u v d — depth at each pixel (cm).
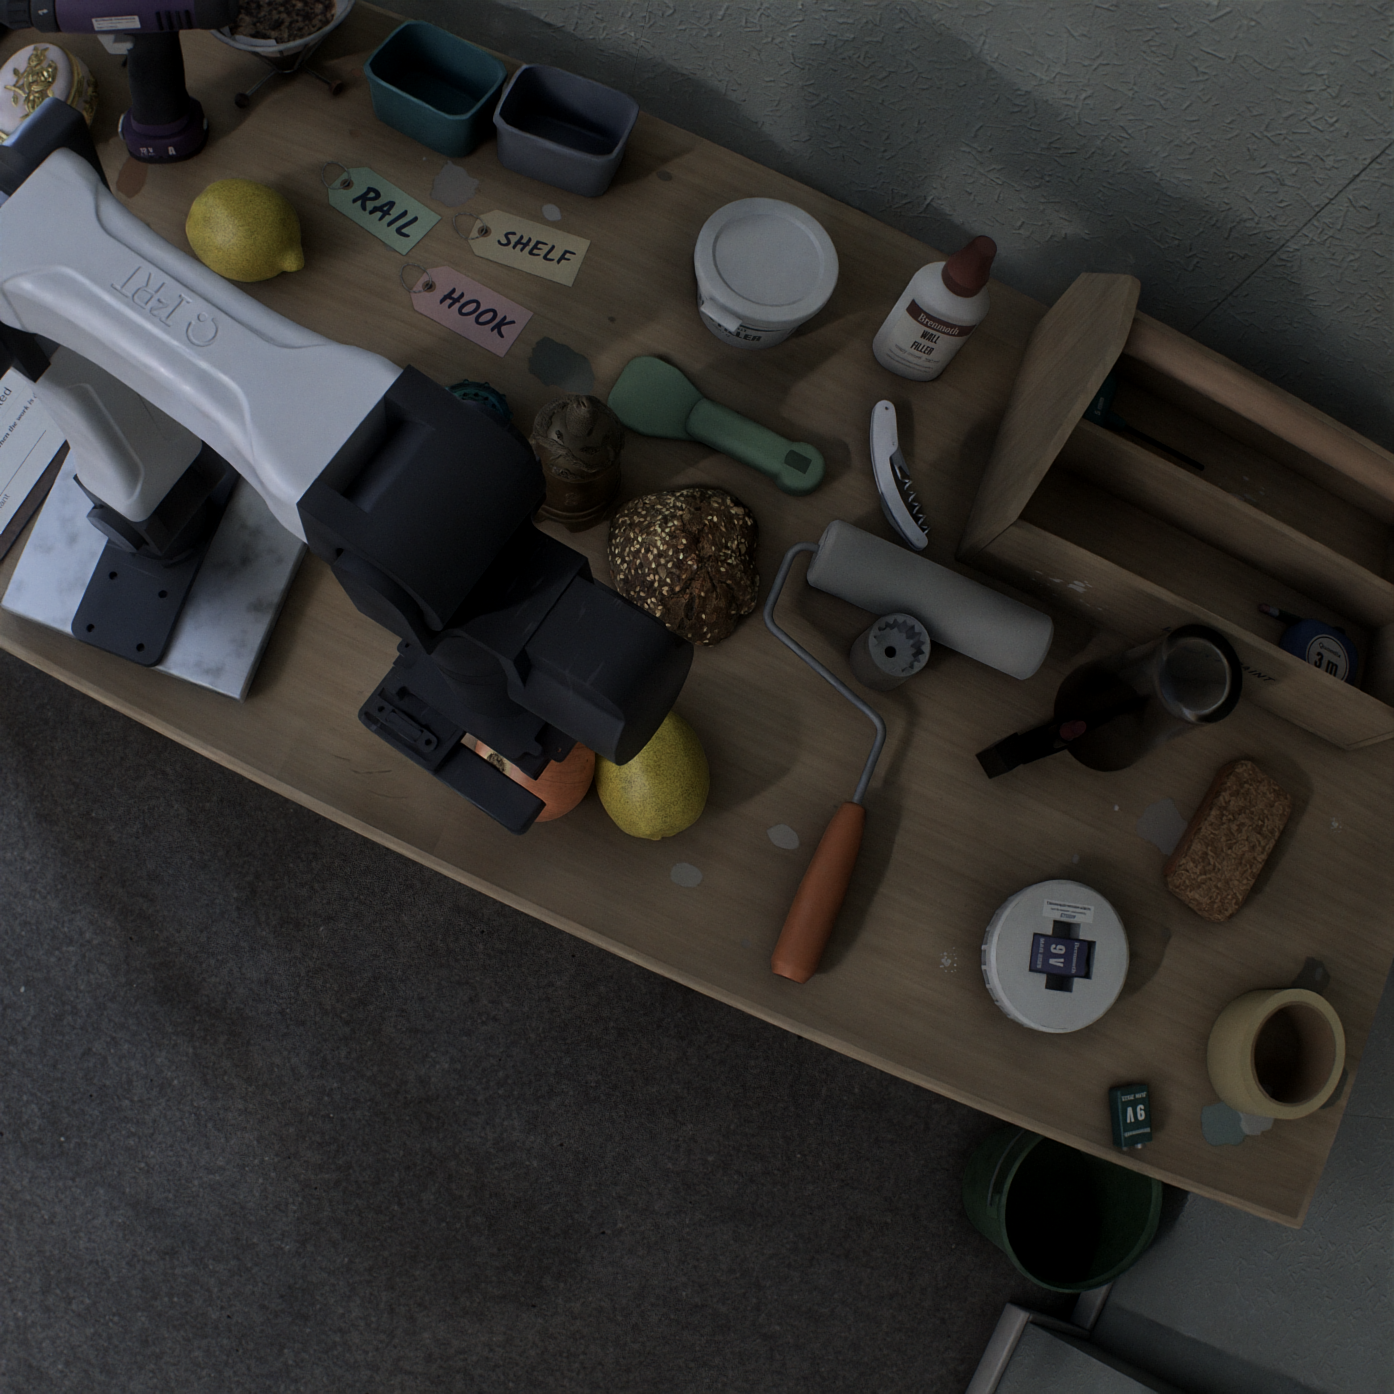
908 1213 166.9
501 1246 158.3
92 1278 148.8
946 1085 93.3
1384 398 104.9
